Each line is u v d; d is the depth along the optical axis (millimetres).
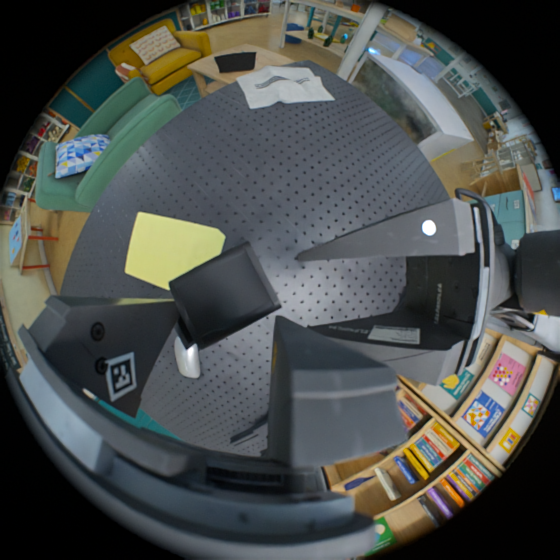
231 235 341
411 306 116
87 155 320
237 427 391
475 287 51
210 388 370
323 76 303
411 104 279
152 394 357
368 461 676
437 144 355
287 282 361
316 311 374
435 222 53
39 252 657
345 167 347
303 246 357
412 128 359
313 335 66
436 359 60
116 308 52
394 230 68
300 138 330
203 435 386
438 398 644
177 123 289
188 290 98
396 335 86
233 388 375
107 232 301
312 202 349
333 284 371
